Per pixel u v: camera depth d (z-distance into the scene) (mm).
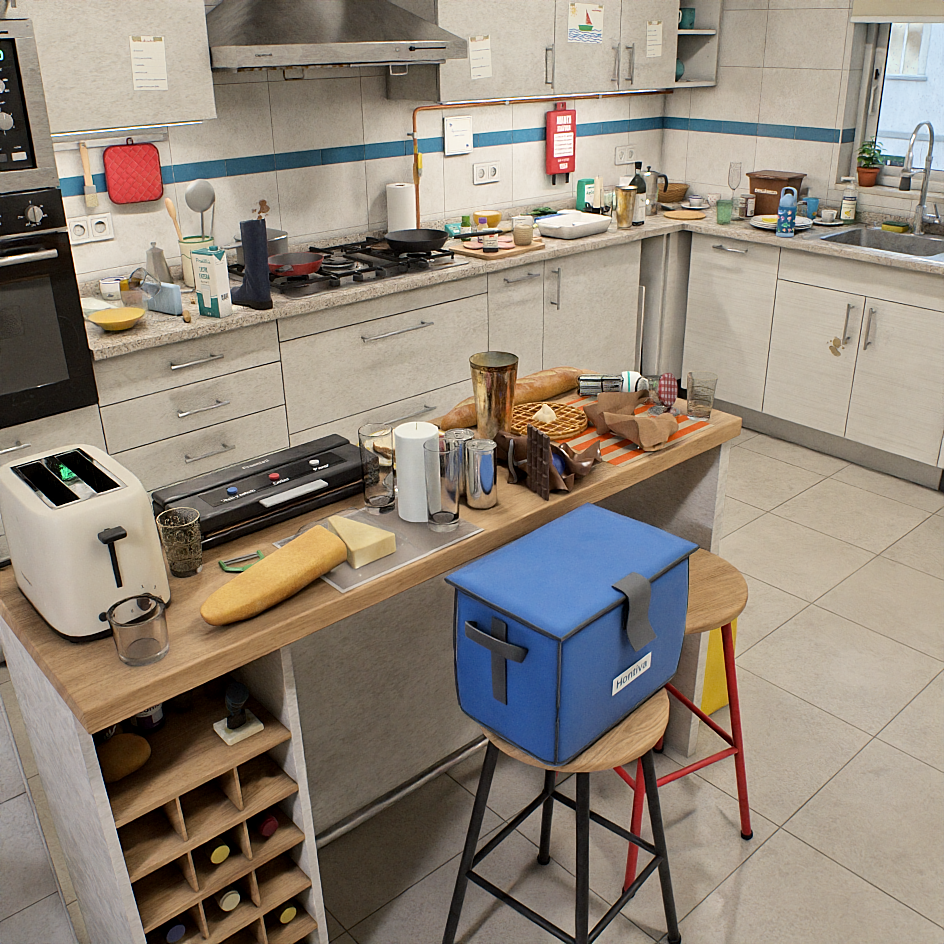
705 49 4436
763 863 2035
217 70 2854
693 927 1889
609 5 3813
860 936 1854
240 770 1559
